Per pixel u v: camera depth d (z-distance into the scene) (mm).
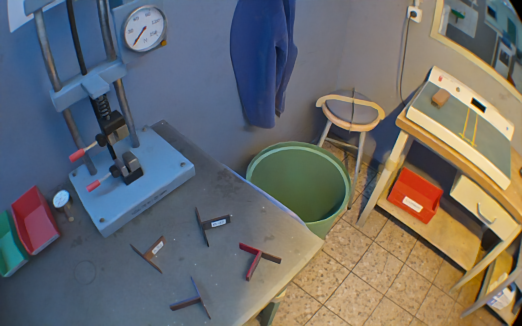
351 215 1676
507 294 787
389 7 1219
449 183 1495
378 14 1299
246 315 493
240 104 1206
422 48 1218
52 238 550
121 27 475
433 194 1423
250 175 1191
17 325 385
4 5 316
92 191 638
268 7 875
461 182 952
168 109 936
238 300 514
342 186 1191
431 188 1415
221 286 534
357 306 1281
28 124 569
